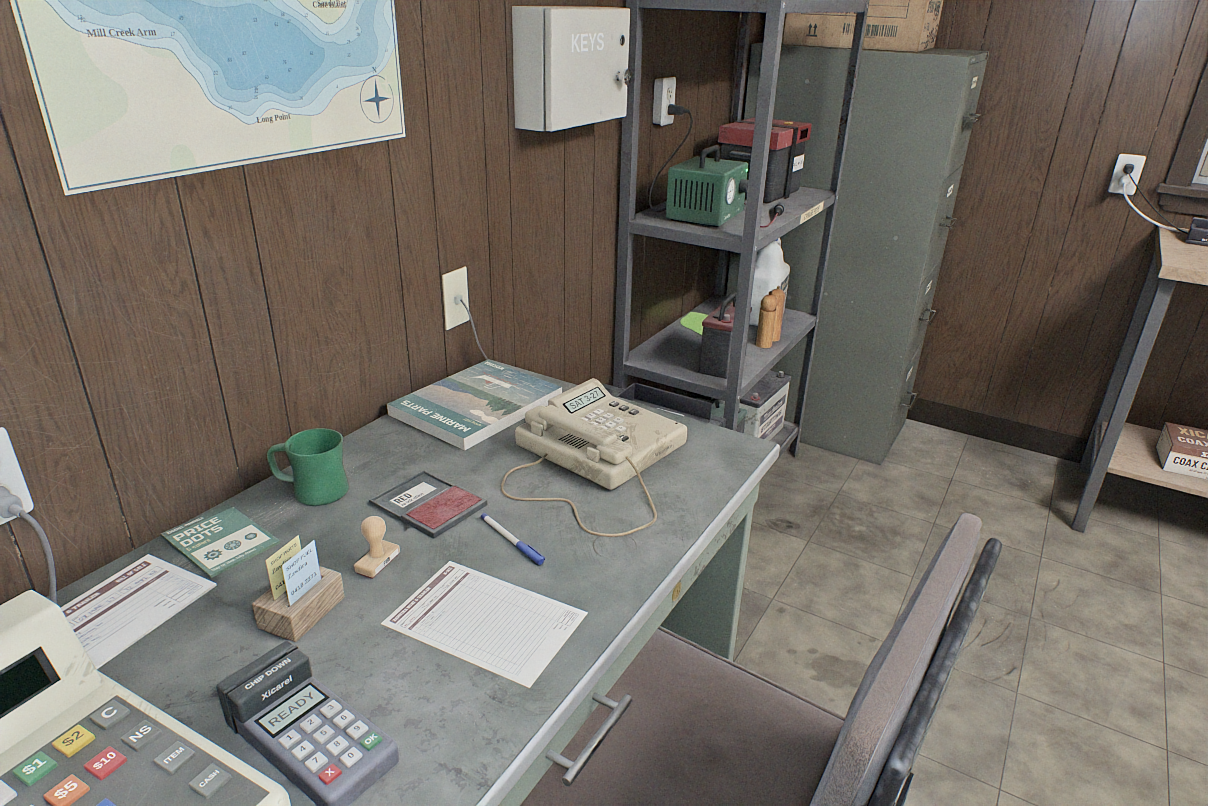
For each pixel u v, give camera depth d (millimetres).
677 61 2125
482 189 1572
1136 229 2499
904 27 2274
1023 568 2310
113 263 997
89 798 602
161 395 1099
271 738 794
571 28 1538
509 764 815
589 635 981
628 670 1306
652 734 1199
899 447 2916
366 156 1300
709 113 2380
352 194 1296
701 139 2378
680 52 2127
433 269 1509
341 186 1272
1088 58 2396
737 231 1981
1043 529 2485
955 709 1841
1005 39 2484
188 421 1145
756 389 2574
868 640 2032
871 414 2742
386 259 1398
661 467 1334
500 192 1623
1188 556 2383
